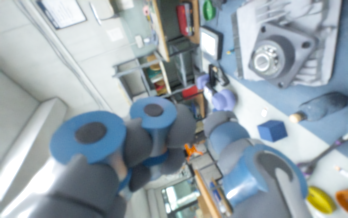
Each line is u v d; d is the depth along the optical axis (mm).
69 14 1753
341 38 227
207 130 88
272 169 57
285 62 263
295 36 248
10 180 1297
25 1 1576
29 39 1789
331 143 301
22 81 2055
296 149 395
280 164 60
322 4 218
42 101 2325
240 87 533
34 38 1798
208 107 3159
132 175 68
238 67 437
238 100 578
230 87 599
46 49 1907
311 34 245
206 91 870
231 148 70
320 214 398
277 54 273
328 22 228
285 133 402
